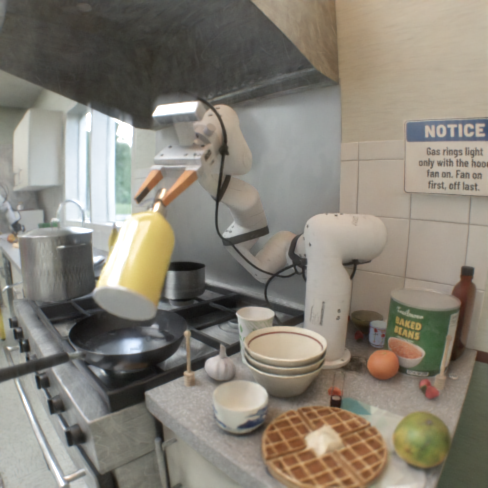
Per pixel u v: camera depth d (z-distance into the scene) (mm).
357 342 760
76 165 2754
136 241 388
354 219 622
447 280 708
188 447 521
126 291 349
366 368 630
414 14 661
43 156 2619
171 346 624
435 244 722
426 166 705
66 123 2612
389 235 807
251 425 429
